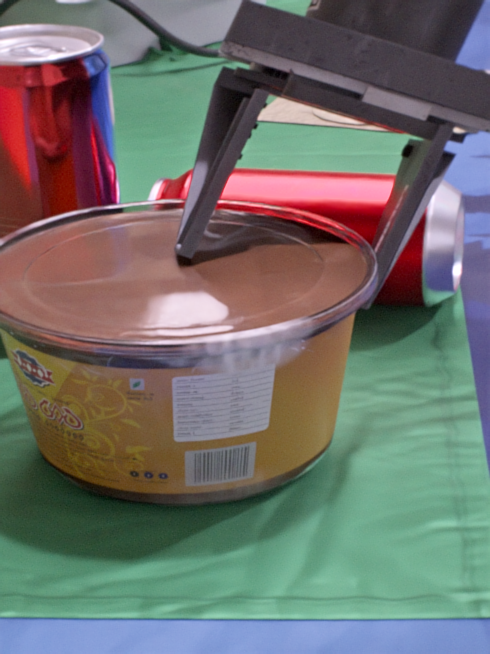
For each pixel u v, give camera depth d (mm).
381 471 610
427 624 524
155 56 1084
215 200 590
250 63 647
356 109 590
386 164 899
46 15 1061
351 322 585
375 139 936
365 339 708
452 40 604
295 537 572
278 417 572
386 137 939
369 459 618
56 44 677
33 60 645
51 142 664
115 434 568
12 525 584
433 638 517
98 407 562
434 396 661
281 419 573
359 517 582
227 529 578
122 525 582
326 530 575
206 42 1117
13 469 619
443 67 584
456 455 618
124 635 524
